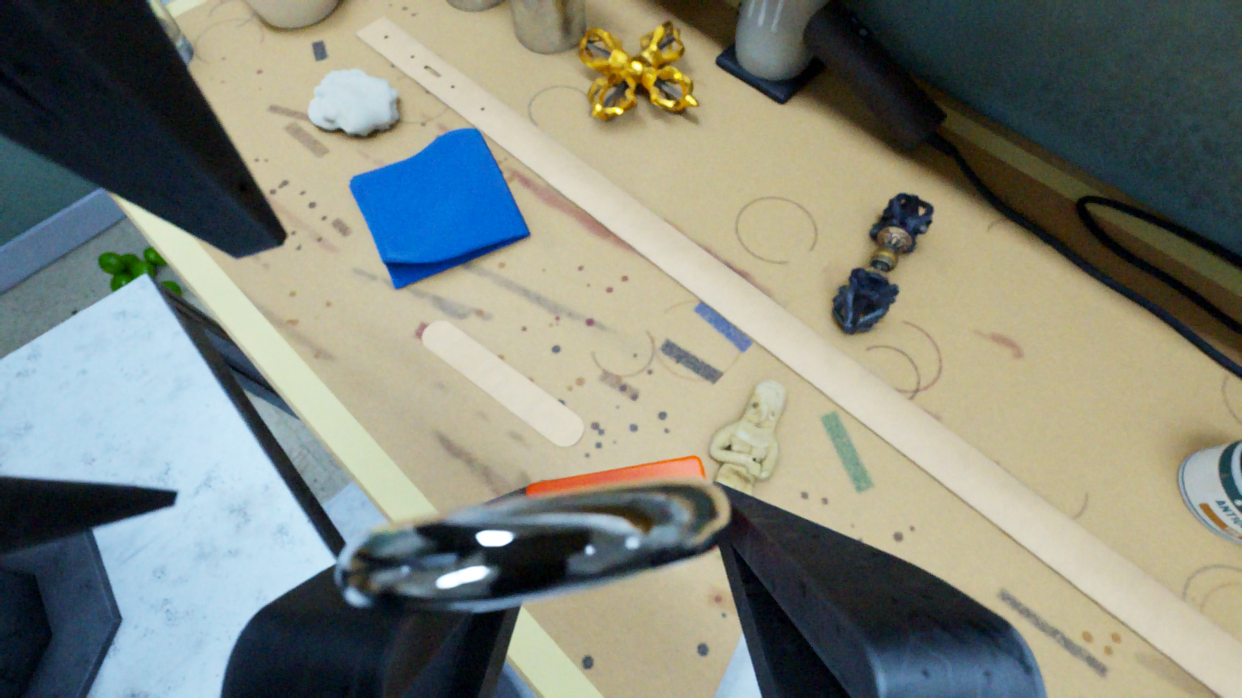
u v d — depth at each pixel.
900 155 0.501
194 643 0.416
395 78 0.543
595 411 0.402
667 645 0.340
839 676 0.072
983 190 0.472
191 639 0.418
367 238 0.465
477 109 0.521
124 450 0.477
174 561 0.440
